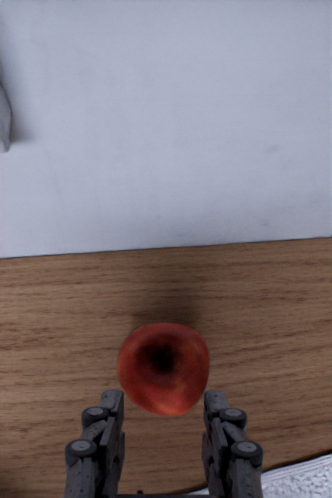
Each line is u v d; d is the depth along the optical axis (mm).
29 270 378
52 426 311
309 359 343
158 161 284
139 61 210
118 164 283
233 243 402
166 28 194
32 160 271
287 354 345
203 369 288
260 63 217
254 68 219
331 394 328
